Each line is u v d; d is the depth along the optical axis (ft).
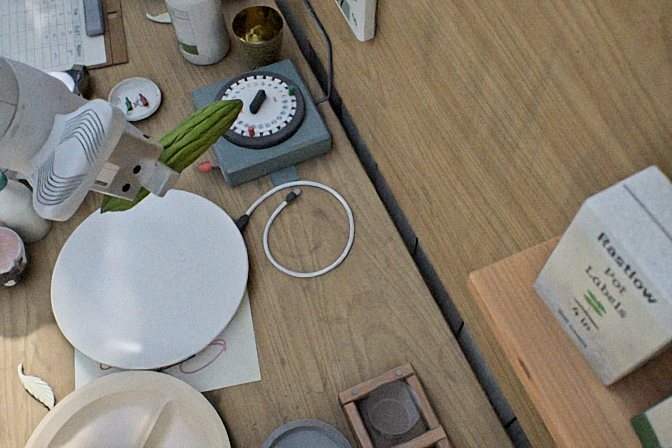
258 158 3.197
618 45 1.265
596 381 1.309
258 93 3.251
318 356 2.882
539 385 1.307
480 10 1.709
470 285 1.442
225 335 2.929
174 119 3.501
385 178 3.100
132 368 2.776
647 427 1.211
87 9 3.818
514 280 1.414
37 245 3.155
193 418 2.710
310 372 2.849
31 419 2.768
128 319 2.936
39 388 2.808
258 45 3.378
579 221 1.134
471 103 1.954
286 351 2.894
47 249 3.144
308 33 3.482
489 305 1.390
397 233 3.163
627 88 1.285
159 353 2.839
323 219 3.204
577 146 1.517
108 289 3.006
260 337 2.926
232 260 3.045
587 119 1.443
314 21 3.196
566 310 1.313
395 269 3.074
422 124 2.394
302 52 3.725
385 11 2.336
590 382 1.309
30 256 3.128
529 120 1.676
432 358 2.871
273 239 3.156
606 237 1.082
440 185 2.446
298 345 2.906
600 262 1.130
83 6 3.847
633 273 1.058
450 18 1.884
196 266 3.055
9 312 2.995
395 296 3.010
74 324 2.899
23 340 2.932
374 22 2.443
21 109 1.431
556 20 1.420
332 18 2.974
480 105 1.904
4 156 1.475
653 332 1.078
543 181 1.721
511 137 1.798
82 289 3.001
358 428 2.613
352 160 3.364
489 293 1.401
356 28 2.474
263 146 3.206
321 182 3.304
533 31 1.517
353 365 2.861
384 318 2.961
